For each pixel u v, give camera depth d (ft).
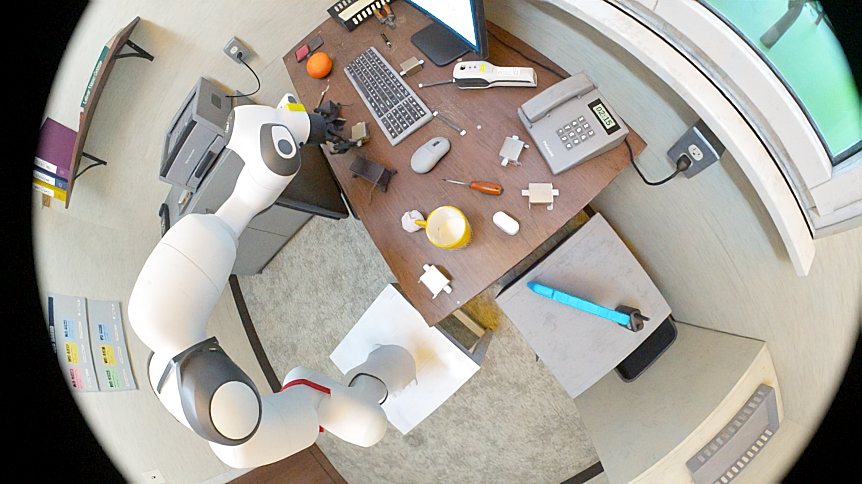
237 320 4.669
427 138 2.197
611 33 1.141
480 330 3.561
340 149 1.904
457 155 2.097
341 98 2.581
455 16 1.667
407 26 2.655
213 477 1.484
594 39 1.509
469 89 2.224
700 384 1.535
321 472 3.408
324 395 1.325
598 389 3.063
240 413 0.508
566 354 2.075
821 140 0.348
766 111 0.627
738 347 1.406
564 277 2.247
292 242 5.203
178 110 2.382
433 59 2.362
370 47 2.610
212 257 0.729
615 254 2.175
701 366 1.732
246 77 3.091
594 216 2.302
